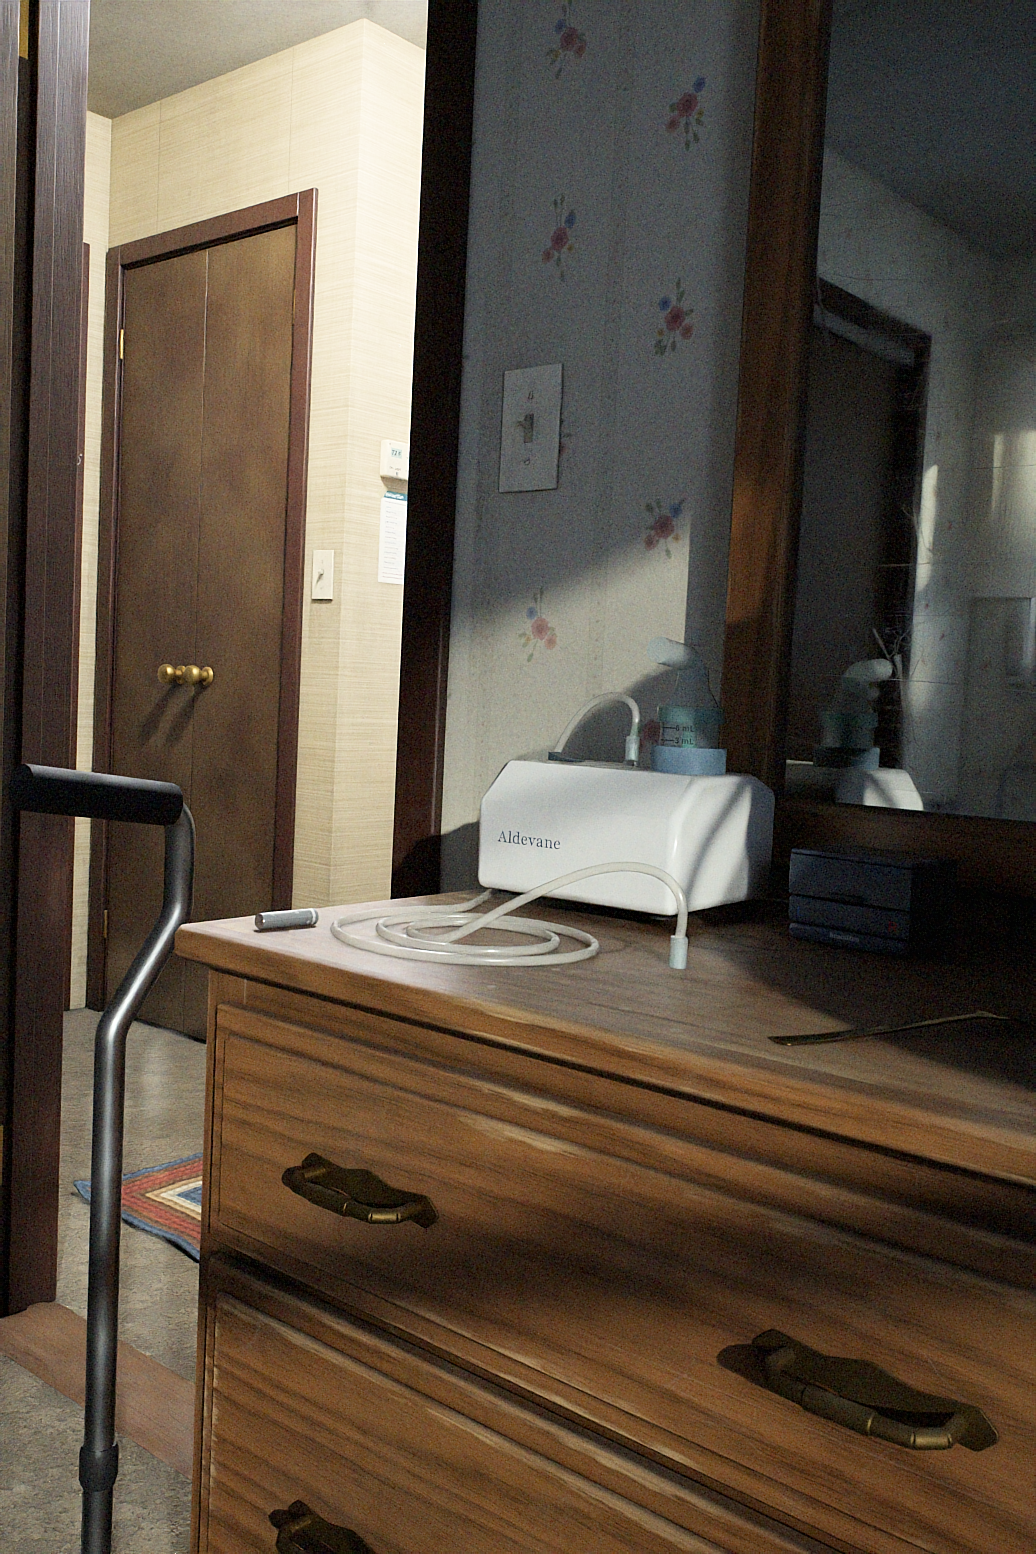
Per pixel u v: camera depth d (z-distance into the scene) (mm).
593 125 1238
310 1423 803
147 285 3678
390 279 3238
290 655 3304
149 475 3690
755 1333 607
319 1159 790
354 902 3313
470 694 1349
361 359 3191
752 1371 608
